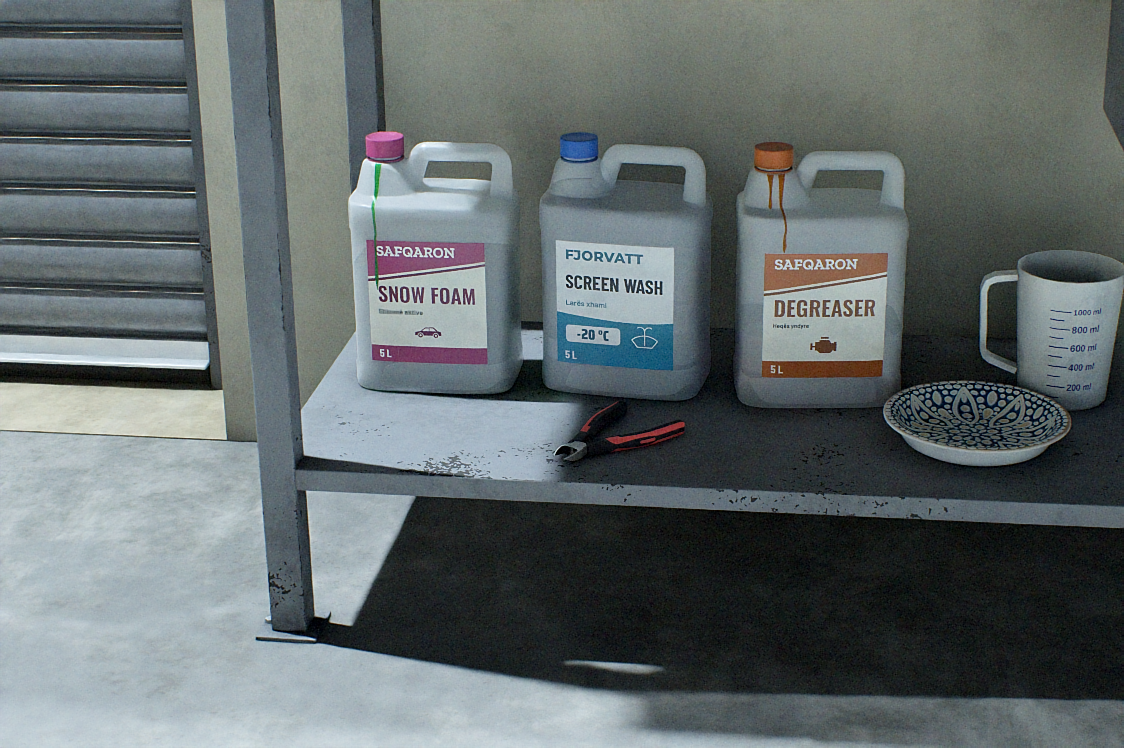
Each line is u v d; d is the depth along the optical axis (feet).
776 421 7.208
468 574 7.543
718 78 7.895
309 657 6.960
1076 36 7.639
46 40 8.896
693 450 6.972
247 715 6.598
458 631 7.124
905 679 6.762
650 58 7.903
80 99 8.974
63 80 8.995
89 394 9.327
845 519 7.949
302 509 6.976
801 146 7.950
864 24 7.736
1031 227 7.940
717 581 7.462
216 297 8.547
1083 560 7.578
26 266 9.314
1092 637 7.013
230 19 6.298
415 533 7.883
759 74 7.866
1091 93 7.711
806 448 6.975
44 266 9.301
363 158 7.964
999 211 7.934
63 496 8.253
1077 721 6.488
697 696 6.678
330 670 6.873
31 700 6.702
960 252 8.019
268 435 6.823
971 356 7.800
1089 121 7.752
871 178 7.958
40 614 7.280
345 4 7.742
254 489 8.296
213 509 8.116
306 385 8.641
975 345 7.915
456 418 7.275
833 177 7.978
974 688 6.698
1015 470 6.773
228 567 7.623
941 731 6.445
